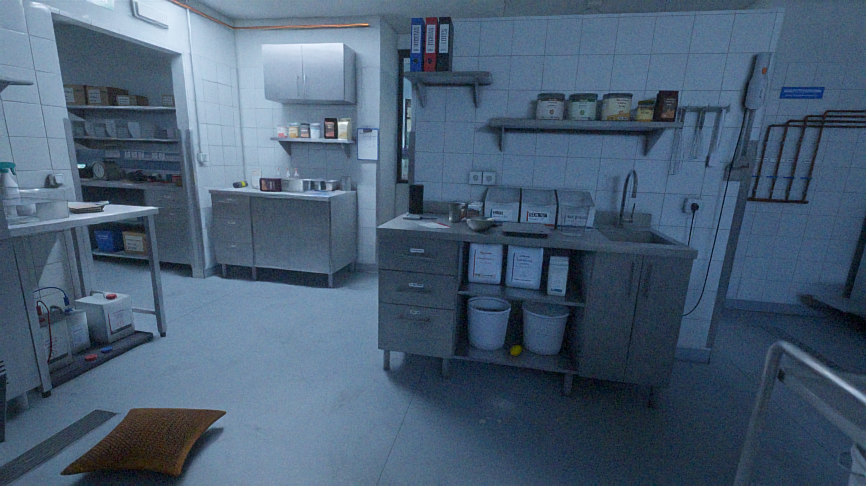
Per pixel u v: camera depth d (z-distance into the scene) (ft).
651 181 8.173
